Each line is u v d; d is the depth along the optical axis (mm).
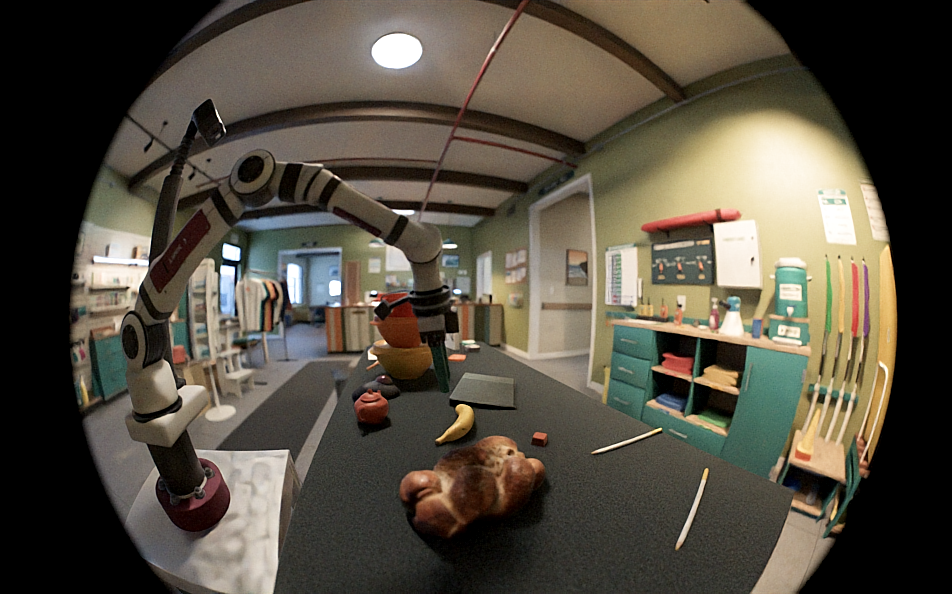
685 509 216
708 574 96
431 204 5184
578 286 4603
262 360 3507
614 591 132
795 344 612
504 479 289
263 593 87
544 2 661
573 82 1588
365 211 301
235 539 142
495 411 614
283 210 4082
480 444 377
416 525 236
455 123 2075
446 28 1009
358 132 2345
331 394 2515
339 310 4382
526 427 529
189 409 196
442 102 2013
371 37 964
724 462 277
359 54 1123
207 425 1241
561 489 322
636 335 1794
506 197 4953
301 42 729
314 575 134
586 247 4595
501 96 1929
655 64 1019
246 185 195
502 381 803
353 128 2237
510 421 559
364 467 359
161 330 156
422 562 192
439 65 1451
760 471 672
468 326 5262
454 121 2131
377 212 310
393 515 263
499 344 5536
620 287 2448
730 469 252
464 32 1066
